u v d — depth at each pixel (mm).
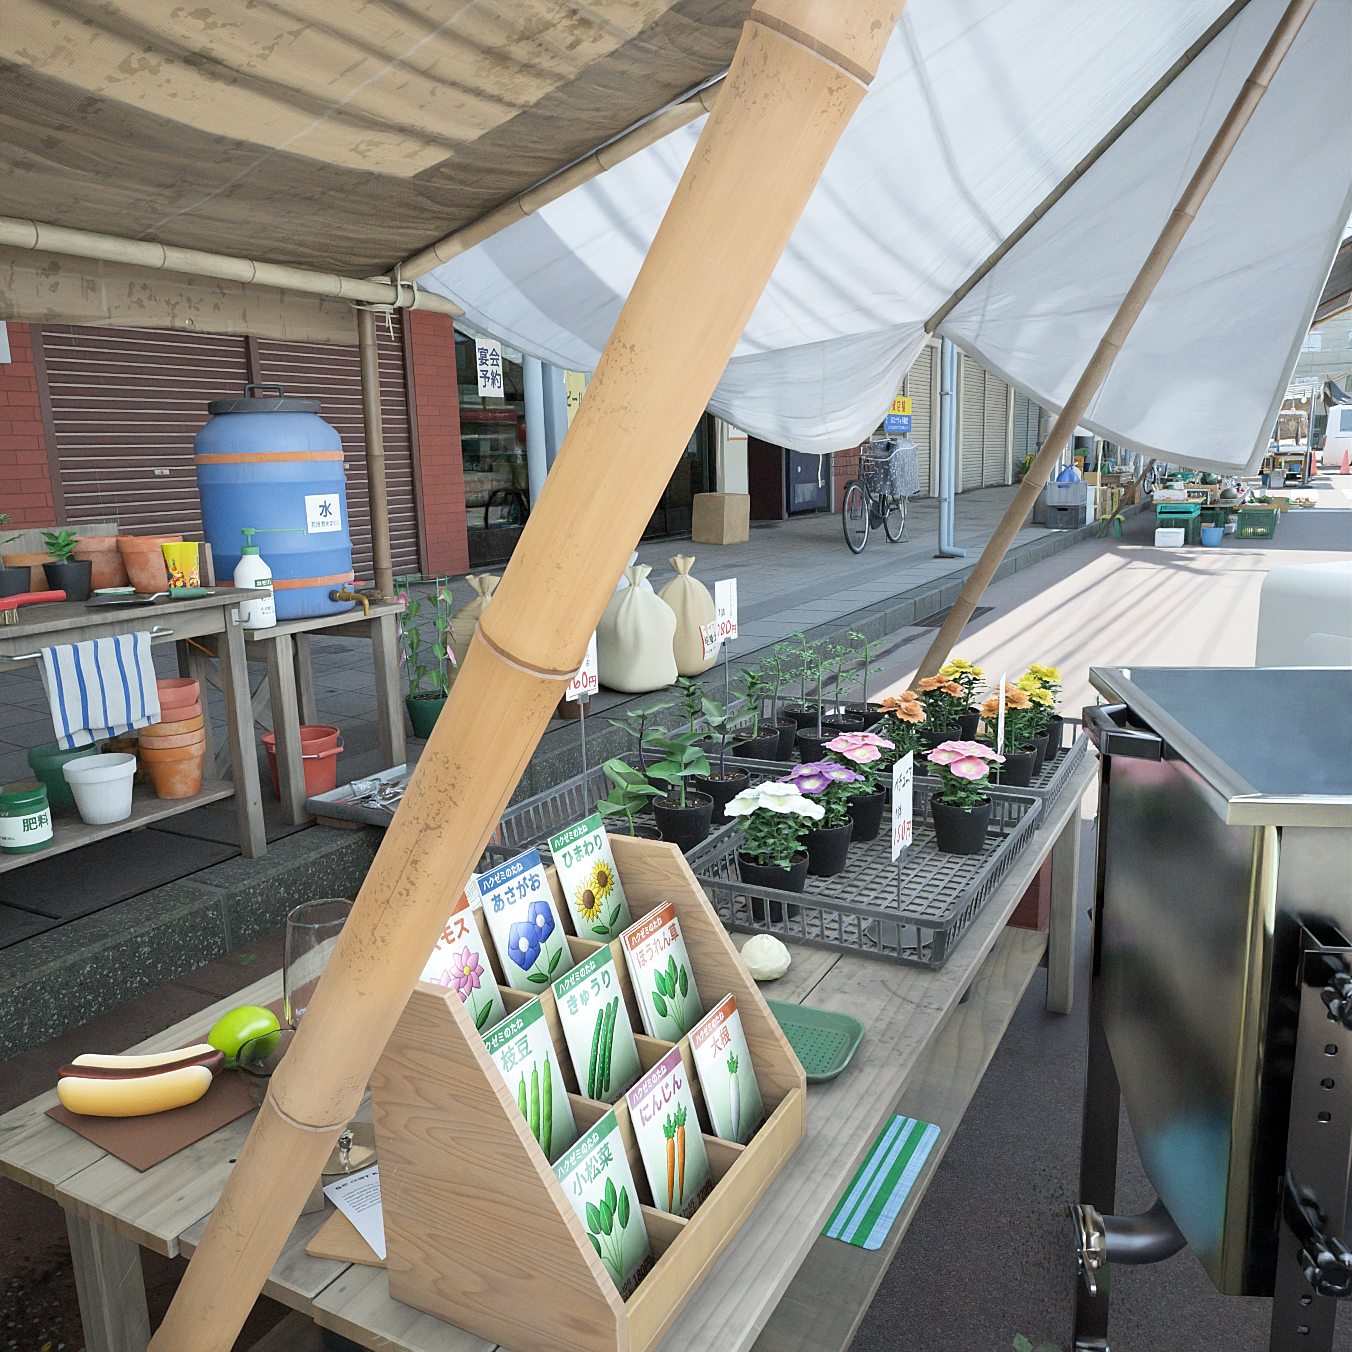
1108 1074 1318
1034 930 2405
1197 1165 892
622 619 4498
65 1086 1019
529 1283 741
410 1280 799
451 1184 759
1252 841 769
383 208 2830
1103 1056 1314
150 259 2585
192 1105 1062
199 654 3113
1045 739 2015
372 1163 971
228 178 2397
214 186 2412
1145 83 3072
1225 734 1185
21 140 2064
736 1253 849
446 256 3219
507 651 475
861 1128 1001
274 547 3001
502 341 3795
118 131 2108
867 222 3335
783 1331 1250
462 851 528
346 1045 581
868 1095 1051
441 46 2148
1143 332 3160
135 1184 952
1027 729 1901
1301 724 1171
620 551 461
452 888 541
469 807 513
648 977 936
